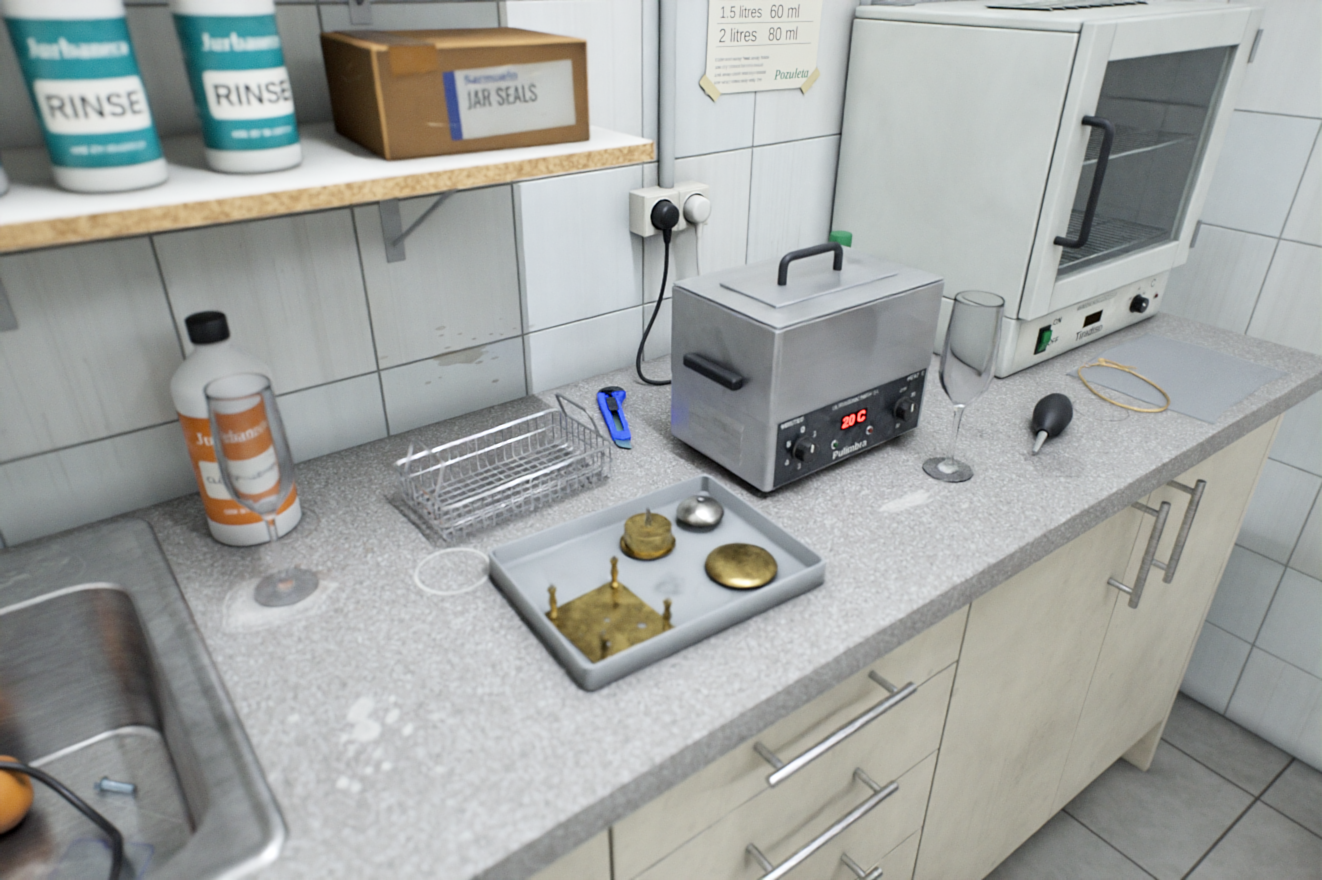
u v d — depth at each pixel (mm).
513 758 682
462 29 895
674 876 841
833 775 965
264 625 814
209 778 663
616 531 941
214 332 838
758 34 1235
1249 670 1876
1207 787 1786
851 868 1049
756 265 1077
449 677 757
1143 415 1197
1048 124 1132
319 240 986
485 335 1160
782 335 907
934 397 1242
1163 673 1613
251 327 978
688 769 710
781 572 881
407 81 751
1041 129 1141
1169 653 1586
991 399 1237
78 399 905
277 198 681
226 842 616
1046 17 1100
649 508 895
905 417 1074
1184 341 1425
